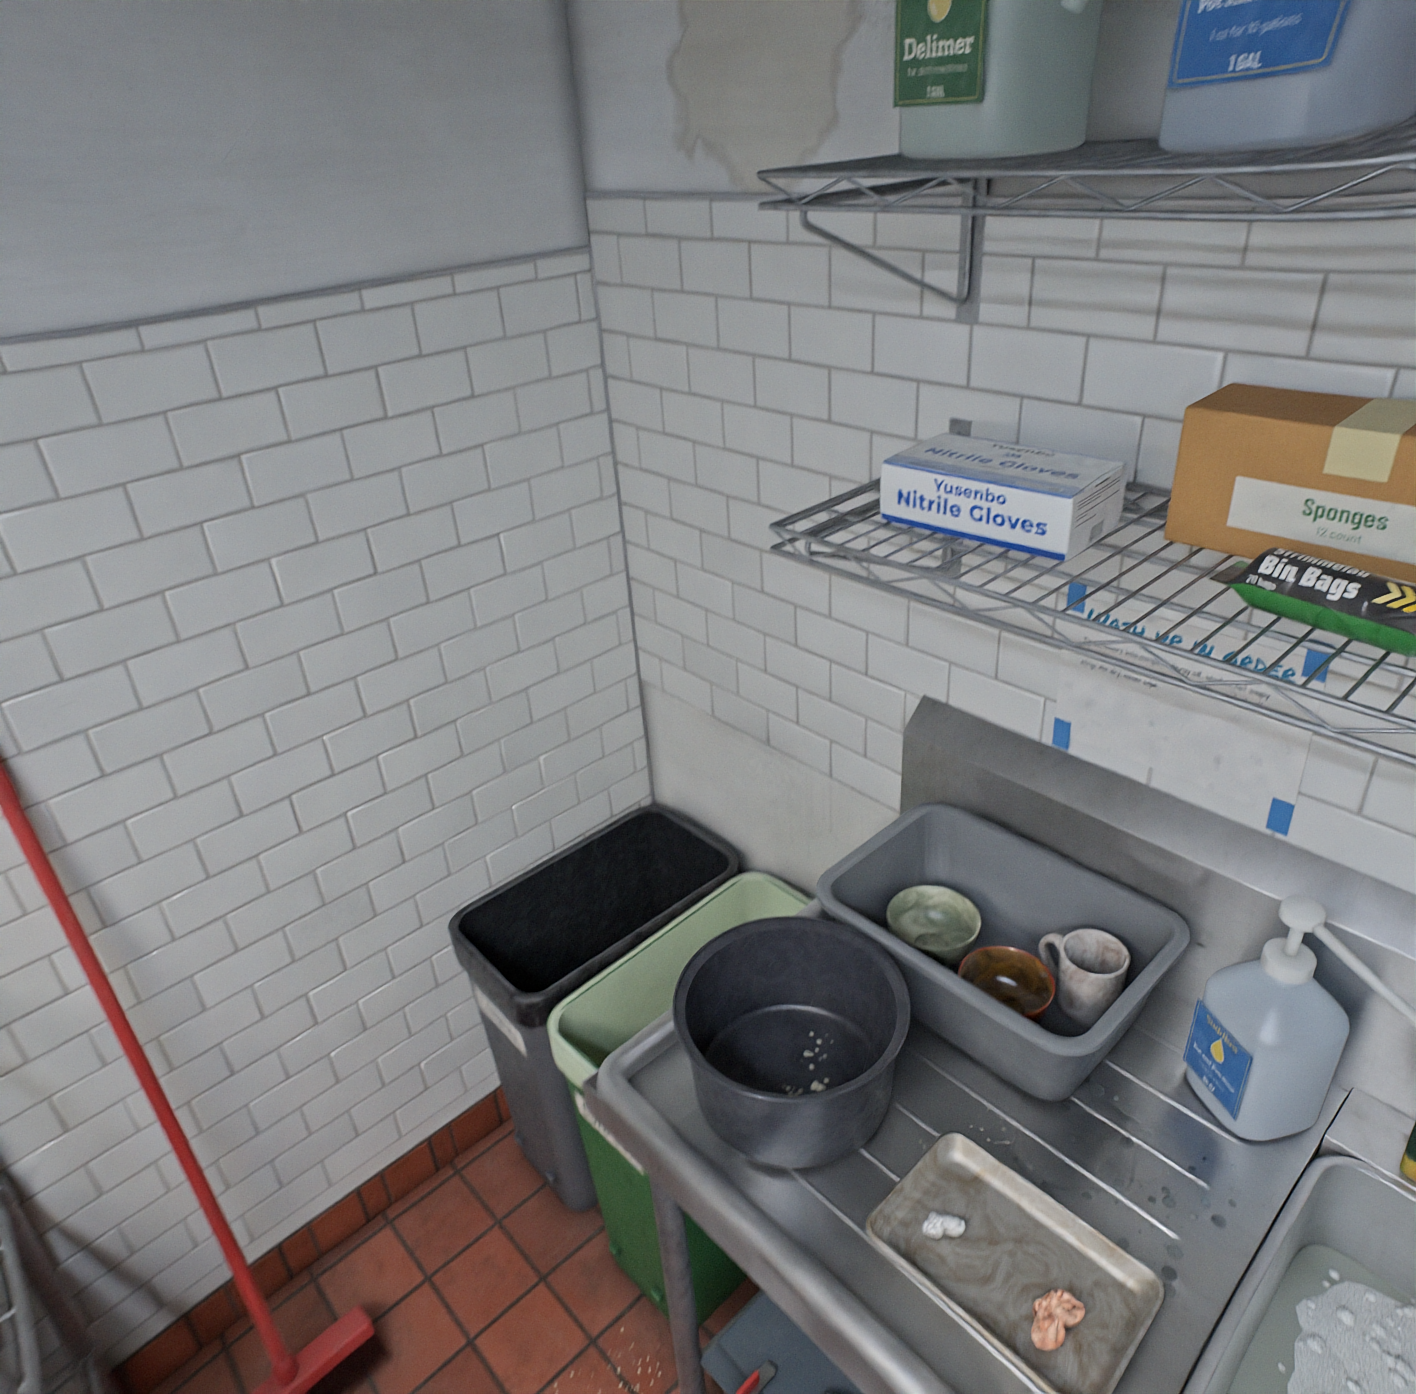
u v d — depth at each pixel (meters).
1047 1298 0.972
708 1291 1.804
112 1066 1.575
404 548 1.628
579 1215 2.039
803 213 0.979
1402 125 0.801
